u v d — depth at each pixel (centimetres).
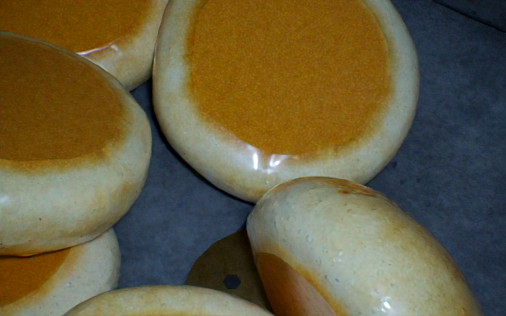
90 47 41.5
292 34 40.4
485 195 42.2
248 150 39.0
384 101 40.1
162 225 41.7
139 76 42.3
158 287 34.3
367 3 41.2
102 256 36.6
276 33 40.4
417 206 42.0
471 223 41.6
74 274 35.7
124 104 37.4
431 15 46.7
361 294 30.1
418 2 47.0
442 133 43.7
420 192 42.3
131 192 35.2
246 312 34.4
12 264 35.9
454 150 43.3
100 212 34.2
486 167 42.9
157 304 33.8
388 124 39.9
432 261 30.9
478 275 40.5
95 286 35.8
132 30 41.9
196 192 42.4
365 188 32.9
